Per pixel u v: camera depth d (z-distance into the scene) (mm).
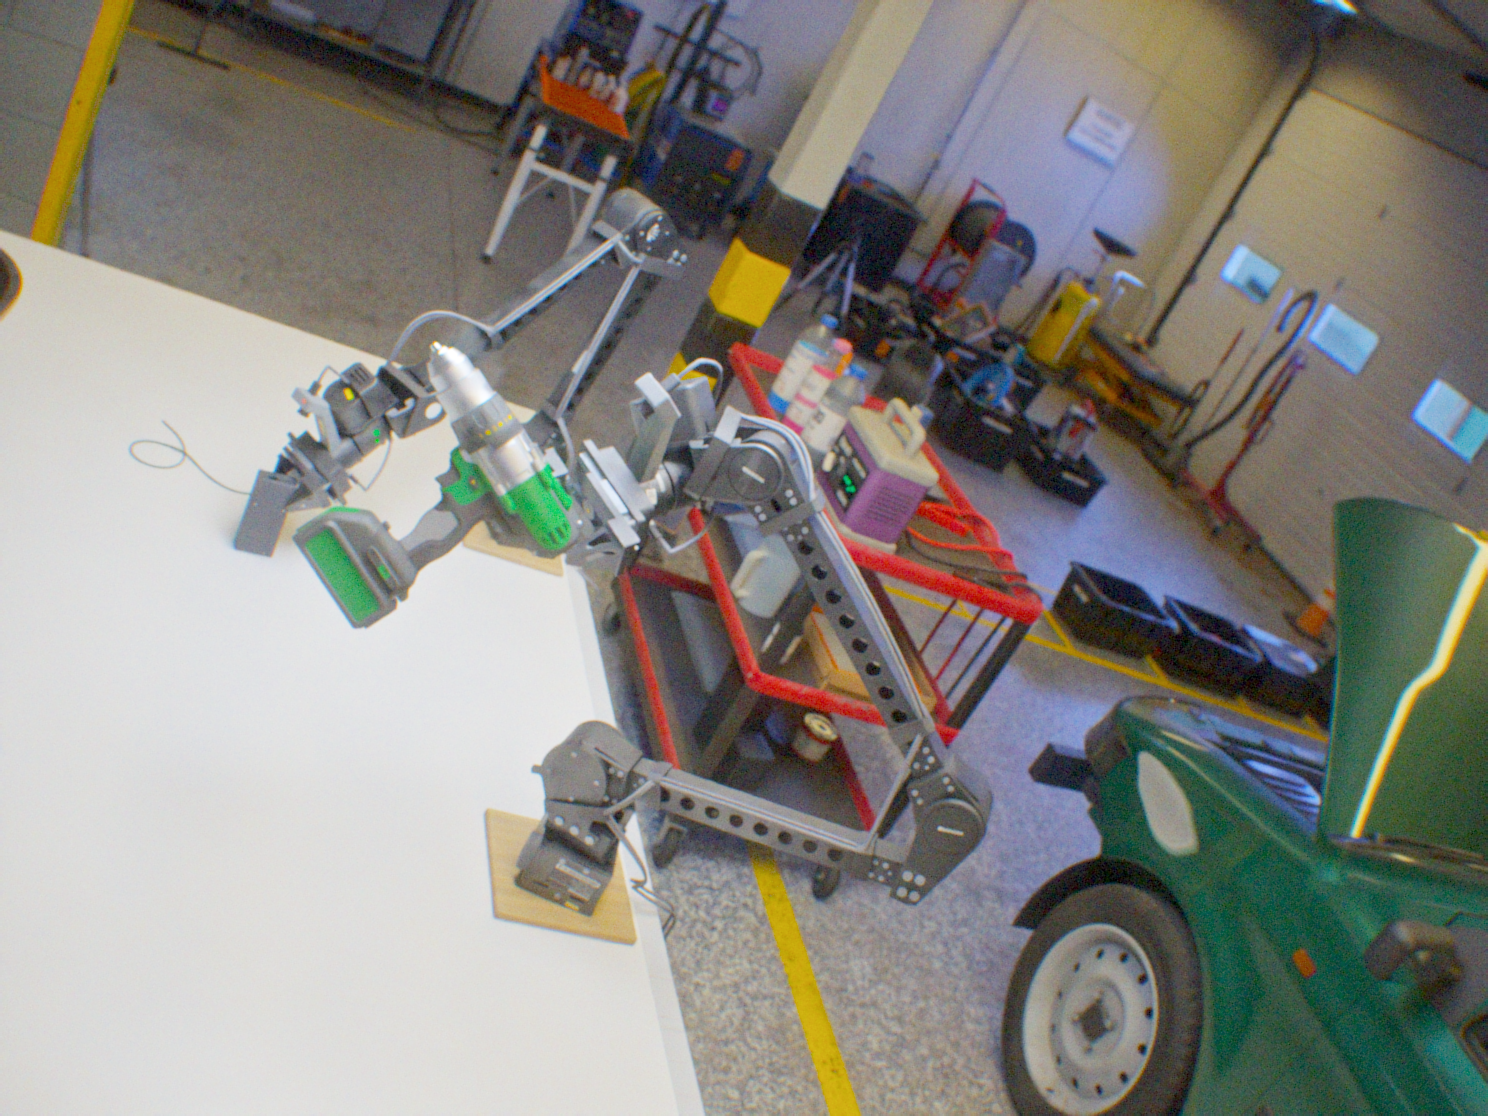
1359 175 8567
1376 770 2419
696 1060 2431
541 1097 1192
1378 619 2495
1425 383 7627
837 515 2600
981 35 9131
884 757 3773
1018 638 2727
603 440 4775
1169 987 2414
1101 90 9526
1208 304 9769
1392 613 2520
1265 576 8032
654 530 1237
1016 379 8003
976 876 3455
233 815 1309
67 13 2917
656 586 3585
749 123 9186
